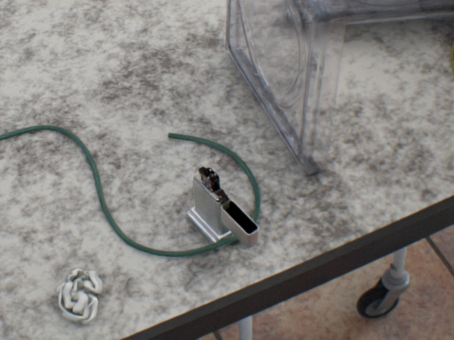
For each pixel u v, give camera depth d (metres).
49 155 1.121
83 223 1.059
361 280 2.016
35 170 1.110
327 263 1.009
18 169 1.113
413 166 1.057
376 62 1.154
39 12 1.265
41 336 0.980
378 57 1.159
